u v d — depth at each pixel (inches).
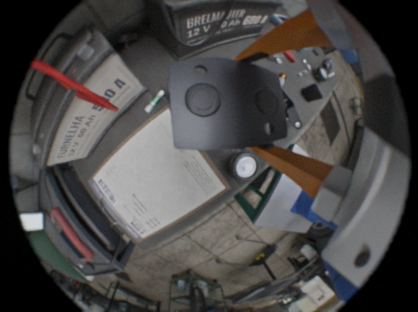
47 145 2.61
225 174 10.70
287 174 2.09
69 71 2.31
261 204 14.68
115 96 6.40
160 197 10.00
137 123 9.23
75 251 5.39
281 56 9.06
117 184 9.31
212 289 44.57
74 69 2.40
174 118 2.12
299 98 10.98
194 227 46.82
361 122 49.80
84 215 7.11
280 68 10.30
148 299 52.71
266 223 14.11
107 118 7.53
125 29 6.89
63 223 5.42
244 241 51.42
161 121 9.33
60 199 5.96
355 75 57.71
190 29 5.47
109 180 9.15
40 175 4.73
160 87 9.14
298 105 11.04
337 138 54.66
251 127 2.51
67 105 2.97
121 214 9.62
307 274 27.60
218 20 5.42
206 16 4.63
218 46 9.24
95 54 2.60
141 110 9.15
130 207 9.70
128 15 5.01
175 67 1.97
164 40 7.65
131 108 8.99
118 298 50.18
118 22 5.08
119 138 9.12
